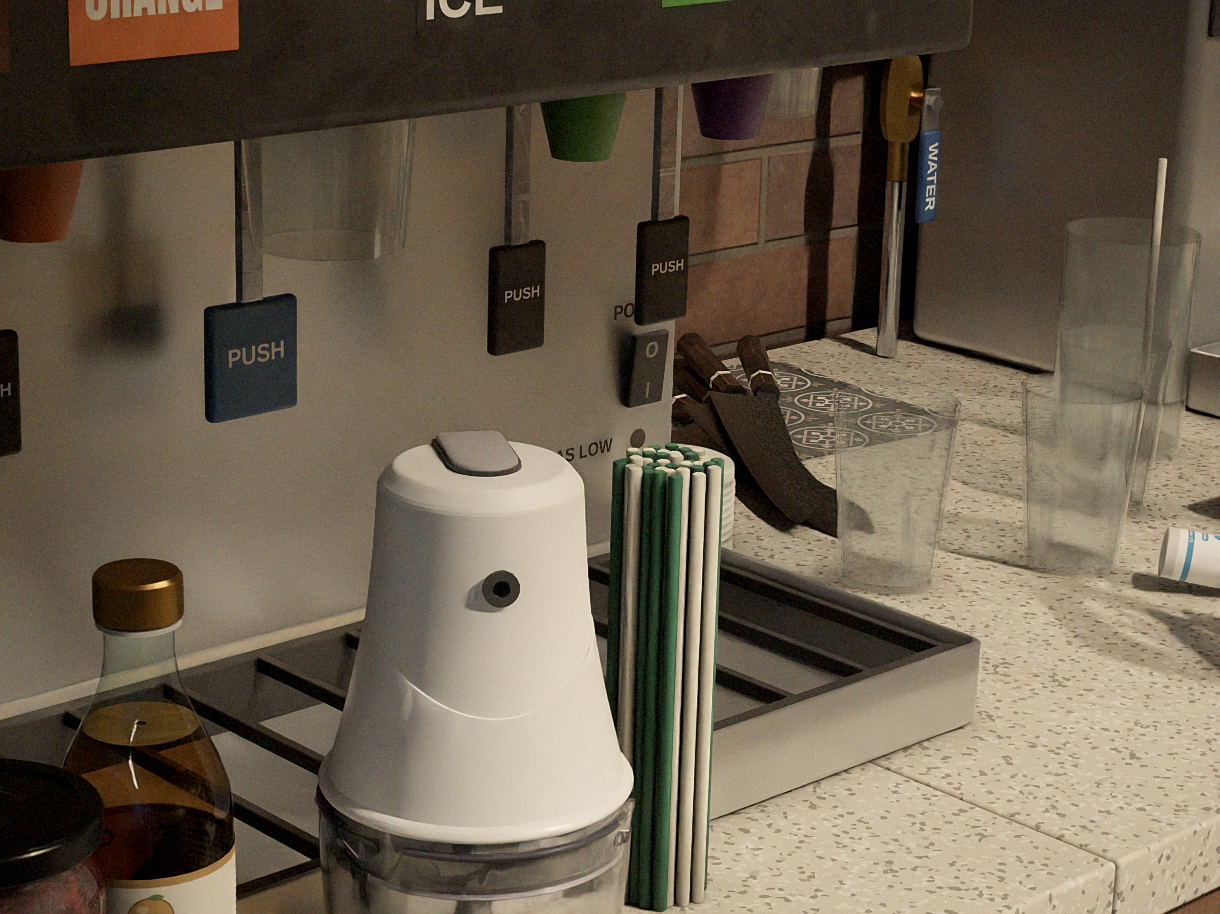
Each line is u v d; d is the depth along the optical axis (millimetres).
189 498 1346
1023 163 2068
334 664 1409
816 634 1499
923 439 1924
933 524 1743
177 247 1308
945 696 1401
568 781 1038
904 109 2073
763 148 2126
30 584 1294
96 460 1304
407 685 1028
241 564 1378
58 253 1263
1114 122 2001
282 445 1379
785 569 1511
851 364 2113
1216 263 2014
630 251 1515
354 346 1396
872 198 2227
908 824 1306
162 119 1045
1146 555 1696
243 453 1363
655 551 1164
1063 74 2027
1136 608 1604
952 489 1814
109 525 1317
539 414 1496
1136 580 1651
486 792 1024
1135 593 1629
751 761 1308
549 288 1479
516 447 1063
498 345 1368
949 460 1877
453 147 1411
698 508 1162
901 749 1393
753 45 1255
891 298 2122
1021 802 1334
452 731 1023
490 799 1025
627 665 1184
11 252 1246
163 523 1339
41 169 1096
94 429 1299
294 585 1405
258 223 1271
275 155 1335
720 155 2095
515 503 1013
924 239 2153
